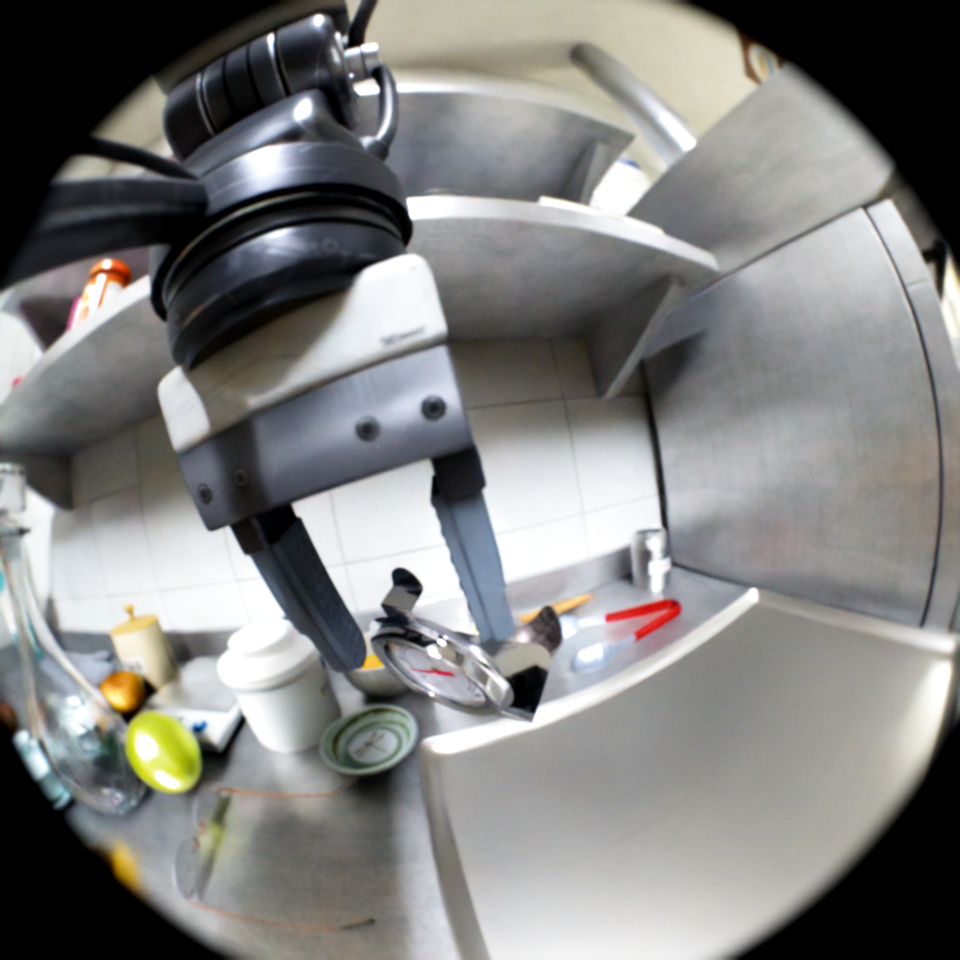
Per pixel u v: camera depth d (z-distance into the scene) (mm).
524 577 500
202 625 394
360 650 97
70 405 179
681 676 244
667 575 461
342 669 89
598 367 515
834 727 89
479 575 81
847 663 131
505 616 89
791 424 271
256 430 54
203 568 398
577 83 524
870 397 151
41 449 188
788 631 226
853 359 161
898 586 123
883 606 141
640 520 572
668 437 511
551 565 531
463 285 319
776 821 58
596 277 322
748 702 171
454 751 218
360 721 254
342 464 58
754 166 153
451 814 150
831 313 168
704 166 221
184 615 384
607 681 262
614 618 394
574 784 161
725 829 76
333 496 452
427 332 52
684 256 262
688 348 414
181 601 384
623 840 102
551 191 433
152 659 263
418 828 139
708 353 378
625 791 141
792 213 150
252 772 171
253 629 271
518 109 236
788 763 93
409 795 172
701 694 208
